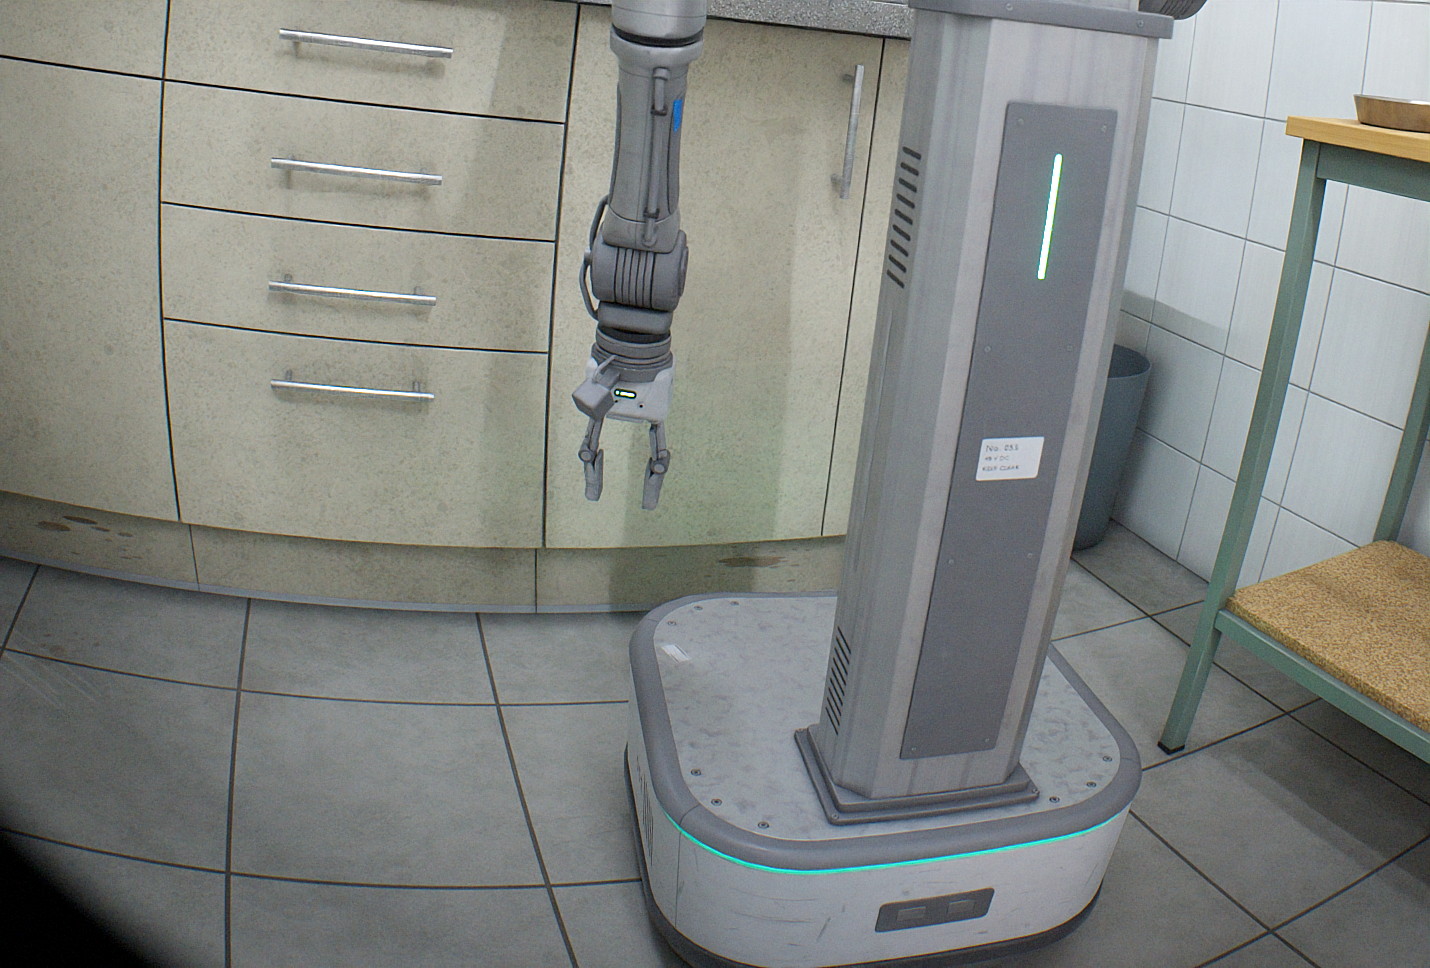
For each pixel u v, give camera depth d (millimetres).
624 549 1337
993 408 682
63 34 972
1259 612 1041
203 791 712
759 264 1335
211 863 612
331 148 1115
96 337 988
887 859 626
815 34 1353
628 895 756
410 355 1156
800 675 877
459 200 1179
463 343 1183
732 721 786
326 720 915
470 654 1141
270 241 1085
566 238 1233
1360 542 1304
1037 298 688
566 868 779
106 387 991
